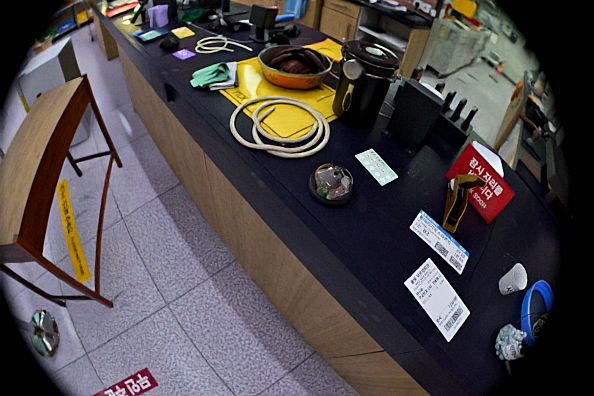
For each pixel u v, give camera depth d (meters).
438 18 1.593
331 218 0.472
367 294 0.409
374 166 0.553
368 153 0.574
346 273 0.431
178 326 1.115
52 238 1.252
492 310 0.372
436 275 0.417
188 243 1.372
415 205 0.505
